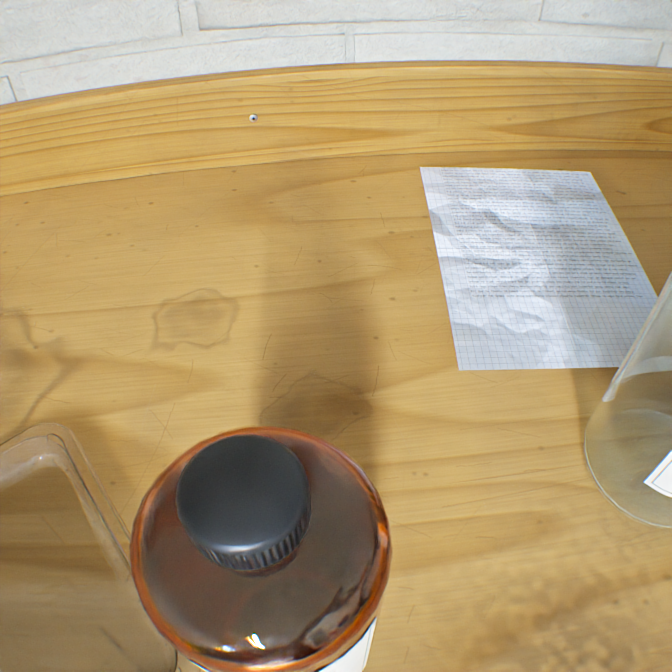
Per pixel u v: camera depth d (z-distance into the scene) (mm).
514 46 471
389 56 474
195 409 349
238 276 425
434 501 305
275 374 365
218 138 500
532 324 386
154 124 481
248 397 354
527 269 423
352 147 521
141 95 458
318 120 496
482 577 276
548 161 524
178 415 346
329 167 519
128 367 371
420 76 470
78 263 442
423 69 465
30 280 432
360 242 447
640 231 454
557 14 448
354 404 349
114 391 359
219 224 467
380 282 417
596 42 469
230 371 367
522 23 458
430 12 445
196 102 470
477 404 346
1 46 423
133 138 489
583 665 243
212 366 370
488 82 478
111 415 347
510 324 387
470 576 277
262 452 135
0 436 336
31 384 363
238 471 132
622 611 258
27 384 363
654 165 524
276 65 472
